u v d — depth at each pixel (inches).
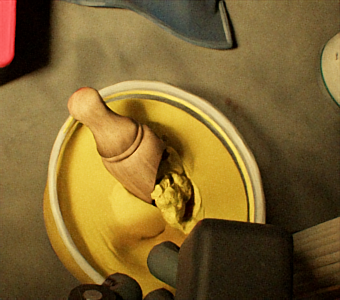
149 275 14.02
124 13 17.57
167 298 10.37
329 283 13.96
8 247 14.50
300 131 18.81
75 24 16.86
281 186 17.97
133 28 17.55
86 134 14.55
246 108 18.28
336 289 13.63
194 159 15.44
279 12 19.85
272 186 17.85
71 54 16.55
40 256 14.72
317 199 18.33
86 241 13.68
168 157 14.72
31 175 15.19
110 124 13.03
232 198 15.47
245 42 18.97
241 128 18.01
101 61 16.84
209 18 18.14
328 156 18.95
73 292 10.12
